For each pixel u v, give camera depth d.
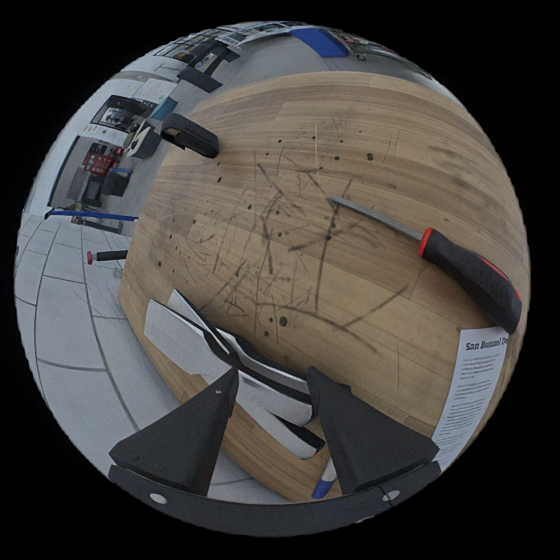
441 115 0.144
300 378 0.183
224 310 0.294
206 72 2.091
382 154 0.197
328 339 0.211
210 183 0.355
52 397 0.134
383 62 0.967
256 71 1.954
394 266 0.184
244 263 0.284
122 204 3.728
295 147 0.264
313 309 0.225
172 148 0.501
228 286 0.295
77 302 0.441
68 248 0.695
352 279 0.206
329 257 0.222
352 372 0.192
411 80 0.842
